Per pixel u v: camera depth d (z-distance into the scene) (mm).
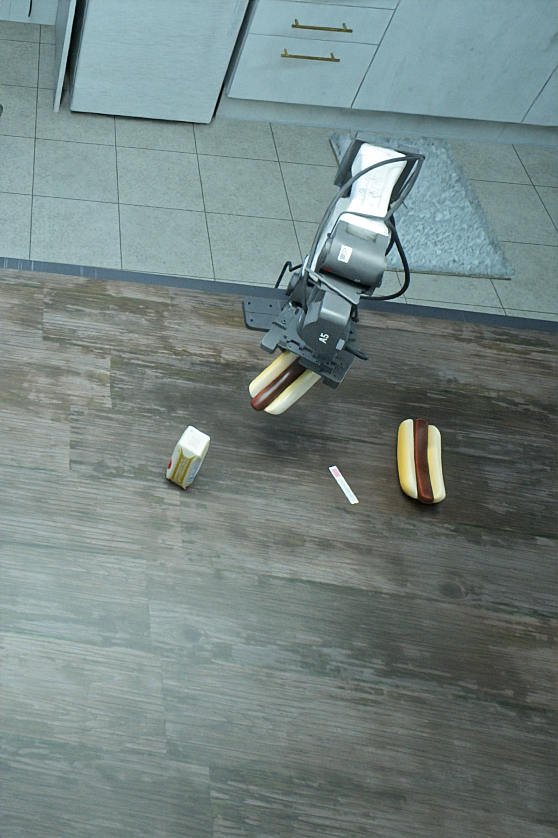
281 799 1221
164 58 3333
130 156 3429
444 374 1709
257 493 1510
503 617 1409
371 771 1253
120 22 3238
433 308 1822
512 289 3107
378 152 1419
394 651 1359
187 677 1308
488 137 3630
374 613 1394
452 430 1626
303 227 3235
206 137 3540
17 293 1760
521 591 1439
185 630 1351
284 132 3596
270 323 1745
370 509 1508
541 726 1313
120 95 3459
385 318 1790
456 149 3598
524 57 3296
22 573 1387
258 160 3468
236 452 1558
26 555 1407
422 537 1483
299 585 1412
